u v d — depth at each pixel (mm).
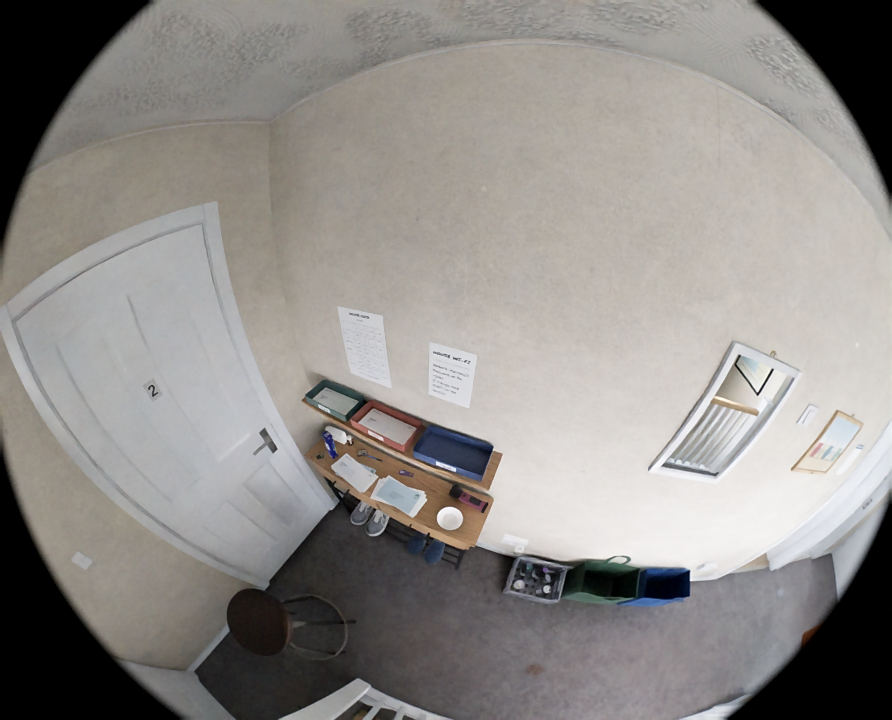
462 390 794
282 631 403
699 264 361
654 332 475
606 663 545
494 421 805
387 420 968
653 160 313
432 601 1088
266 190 720
